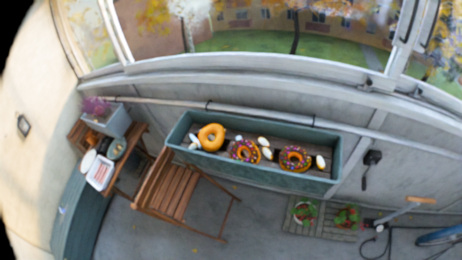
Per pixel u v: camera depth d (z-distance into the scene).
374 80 0.476
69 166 0.951
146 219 1.223
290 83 0.541
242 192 1.402
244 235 1.194
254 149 0.550
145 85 0.748
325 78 0.539
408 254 0.971
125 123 0.794
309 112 0.664
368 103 0.513
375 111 0.553
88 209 0.945
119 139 0.772
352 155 0.786
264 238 1.180
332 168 0.557
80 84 0.912
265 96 0.654
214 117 0.634
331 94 0.532
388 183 0.927
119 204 1.280
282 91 0.615
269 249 1.130
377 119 0.575
